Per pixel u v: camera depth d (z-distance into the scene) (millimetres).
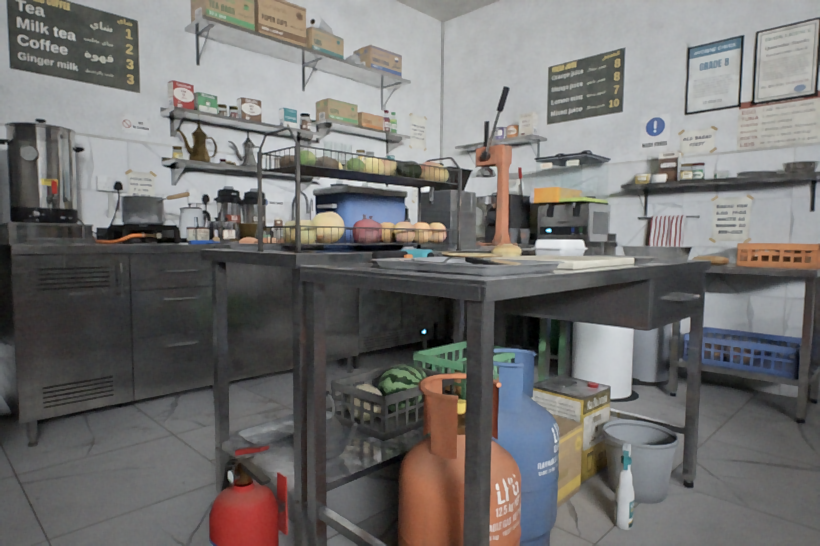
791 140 3029
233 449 1723
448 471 1150
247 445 1757
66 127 2793
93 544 1559
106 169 2941
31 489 1893
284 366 3141
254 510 1077
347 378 2038
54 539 1583
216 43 3348
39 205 2464
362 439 1818
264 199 3327
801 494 1902
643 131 3620
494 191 4174
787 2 3013
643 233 3657
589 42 3871
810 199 2978
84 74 2834
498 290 937
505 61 4403
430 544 1141
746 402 2979
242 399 2959
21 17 2625
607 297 1597
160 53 3110
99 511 1746
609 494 1891
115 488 1906
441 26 4856
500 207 2361
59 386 2313
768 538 1620
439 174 1747
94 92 2876
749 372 2804
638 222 3678
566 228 3665
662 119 3527
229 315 2869
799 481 2005
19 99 2642
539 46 4168
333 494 1874
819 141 2938
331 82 4008
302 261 1353
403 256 1445
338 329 3420
